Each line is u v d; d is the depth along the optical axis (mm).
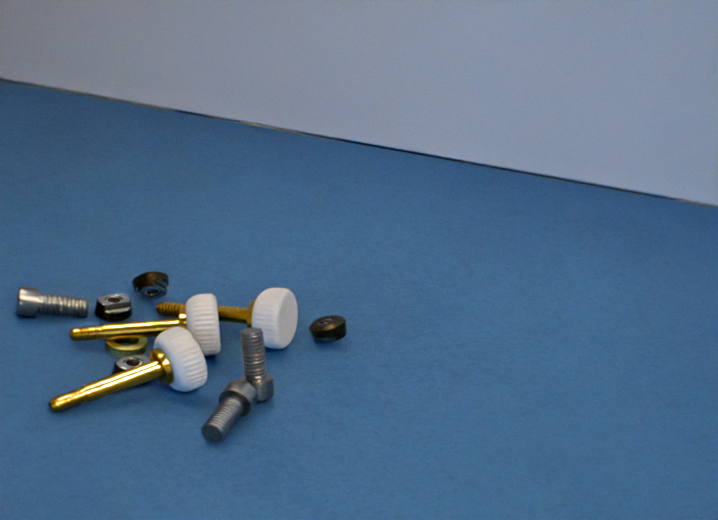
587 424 474
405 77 671
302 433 450
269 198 620
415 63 666
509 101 665
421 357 504
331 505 416
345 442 448
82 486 412
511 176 675
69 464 421
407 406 472
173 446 436
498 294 557
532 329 533
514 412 476
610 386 499
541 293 562
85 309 500
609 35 637
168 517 403
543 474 444
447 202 637
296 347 501
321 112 691
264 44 679
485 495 430
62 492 408
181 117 700
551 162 676
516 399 484
